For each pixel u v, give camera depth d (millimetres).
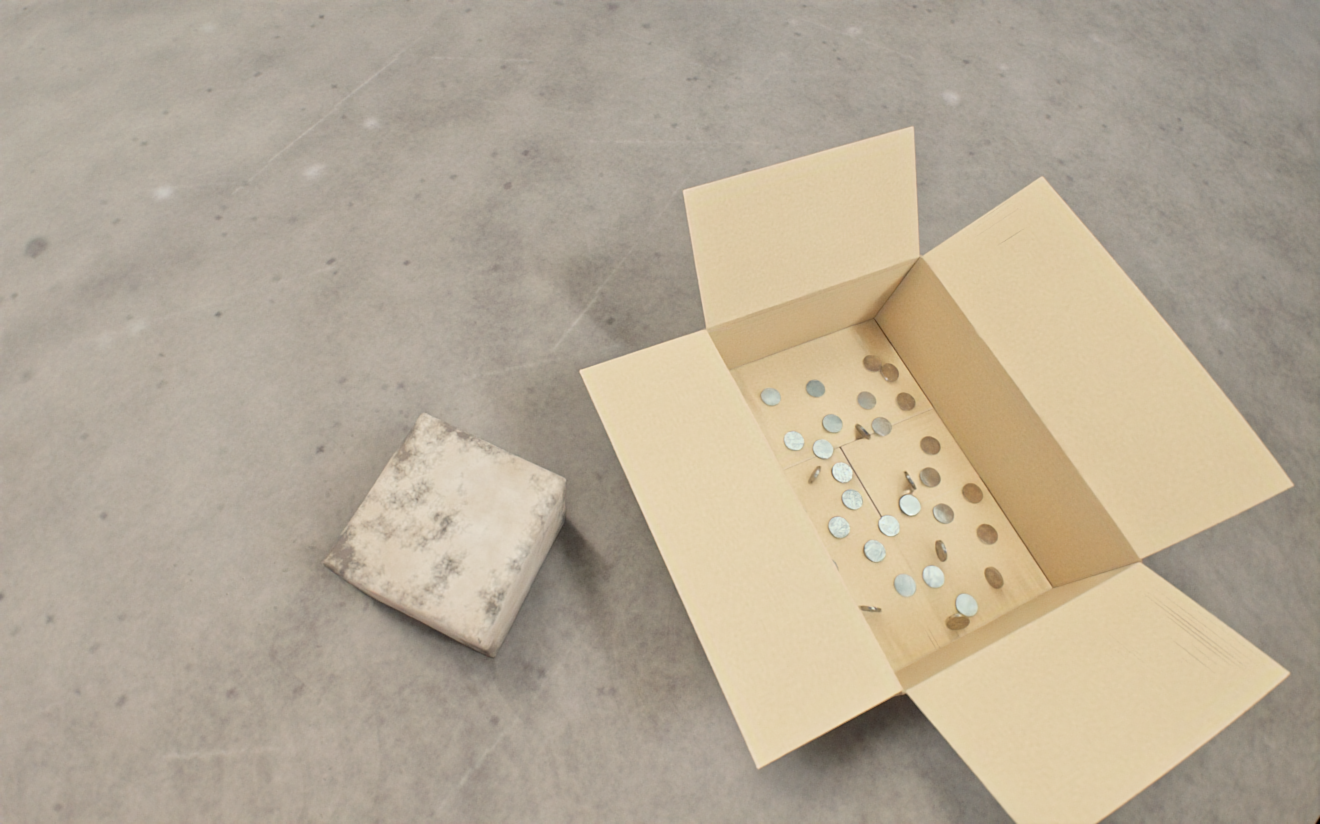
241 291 680
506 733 528
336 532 584
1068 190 851
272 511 587
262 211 725
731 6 952
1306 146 951
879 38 951
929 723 559
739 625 468
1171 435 520
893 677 465
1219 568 643
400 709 528
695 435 530
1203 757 563
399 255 716
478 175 774
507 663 550
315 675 533
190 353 645
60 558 553
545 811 507
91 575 549
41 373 622
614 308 711
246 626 544
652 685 553
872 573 607
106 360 634
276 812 490
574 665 554
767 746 436
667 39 908
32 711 501
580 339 691
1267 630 619
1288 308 801
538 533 494
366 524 481
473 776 513
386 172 764
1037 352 576
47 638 525
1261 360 761
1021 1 1026
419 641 551
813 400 680
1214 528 661
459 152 787
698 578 480
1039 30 997
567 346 686
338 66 831
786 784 530
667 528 494
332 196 742
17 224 691
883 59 931
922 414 686
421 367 660
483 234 738
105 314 655
